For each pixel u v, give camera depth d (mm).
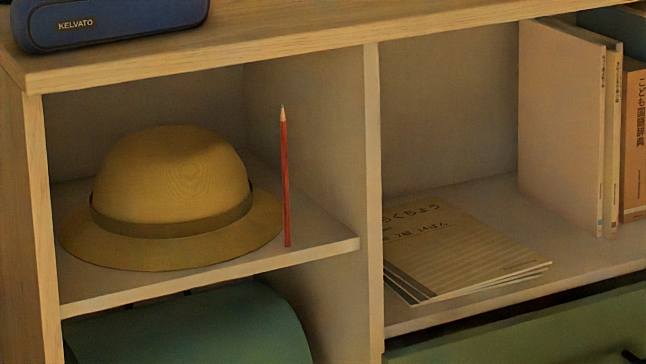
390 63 1721
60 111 1525
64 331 1424
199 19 1247
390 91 1730
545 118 1686
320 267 1471
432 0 1351
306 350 1426
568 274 1513
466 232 1612
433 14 1295
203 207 1327
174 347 1387
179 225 1315
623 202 1646
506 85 1816
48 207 1173
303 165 1479
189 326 1420
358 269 1374
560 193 1676
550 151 1685
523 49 1714
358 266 1373
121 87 1554
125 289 1250
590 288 1789
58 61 1153
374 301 1362
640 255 1560
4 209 1309
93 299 1234
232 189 1355
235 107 1629
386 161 1750
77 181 1540
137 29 1210
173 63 1177
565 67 1629
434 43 1747
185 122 1602
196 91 1600
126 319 1445
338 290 1431
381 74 1718
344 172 1375
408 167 1768
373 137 1320
